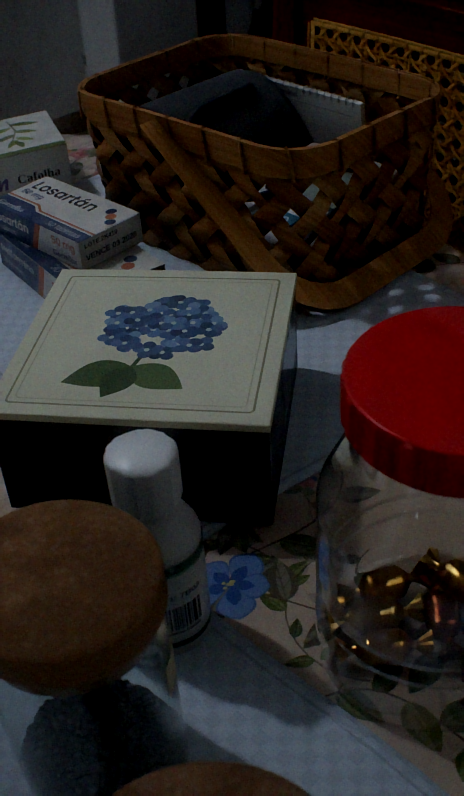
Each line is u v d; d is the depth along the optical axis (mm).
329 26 858
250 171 627
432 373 353
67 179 832
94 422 484
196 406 484
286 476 542
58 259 701
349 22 840
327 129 763
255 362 512
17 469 515
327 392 602
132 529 342
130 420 480
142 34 1758
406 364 358
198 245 728
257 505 503
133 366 516
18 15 2725
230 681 431
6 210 724
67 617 311
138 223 704
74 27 2870
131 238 705
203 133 641
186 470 496
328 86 772
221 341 530
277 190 624
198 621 438
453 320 380
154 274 595
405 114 648
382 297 686
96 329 548
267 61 808
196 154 664
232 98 737
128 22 1726
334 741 400
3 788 391
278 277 582
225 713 417
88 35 1791
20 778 395
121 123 704
